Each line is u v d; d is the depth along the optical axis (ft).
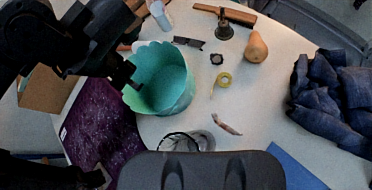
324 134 0.807
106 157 1.442
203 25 1.574
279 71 1.224
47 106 1.690
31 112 2.590
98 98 1.678
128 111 1.500
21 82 1.220
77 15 0.371
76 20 0.378
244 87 1.284
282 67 1.224
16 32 0.223
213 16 1.572
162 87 1.496
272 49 1.291
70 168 0.989
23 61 0.291
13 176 0.411
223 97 1.316
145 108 1.318
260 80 1.257
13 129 2.277
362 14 2.396
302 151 0.999
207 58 1.455
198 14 1.637
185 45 1.566
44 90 1.552
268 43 1.317
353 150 0.750
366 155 0.669
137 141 1.381
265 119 1.165
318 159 0.933
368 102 0.642
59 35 0.331
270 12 3.946
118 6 0.447
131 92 1.283
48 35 0.303
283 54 1.248
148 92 1.534
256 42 1.131
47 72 1.486
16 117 2.264
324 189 0.818
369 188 0.662
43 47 0.309
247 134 1.178
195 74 1.447
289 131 1.077
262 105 1.201
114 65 0.764
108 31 0.477
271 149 1.060
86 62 0.476
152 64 1.457
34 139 2.940
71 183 0.873
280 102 1.160
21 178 0.467
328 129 0.728
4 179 0.373
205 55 1.470
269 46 1.307
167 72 1.524
